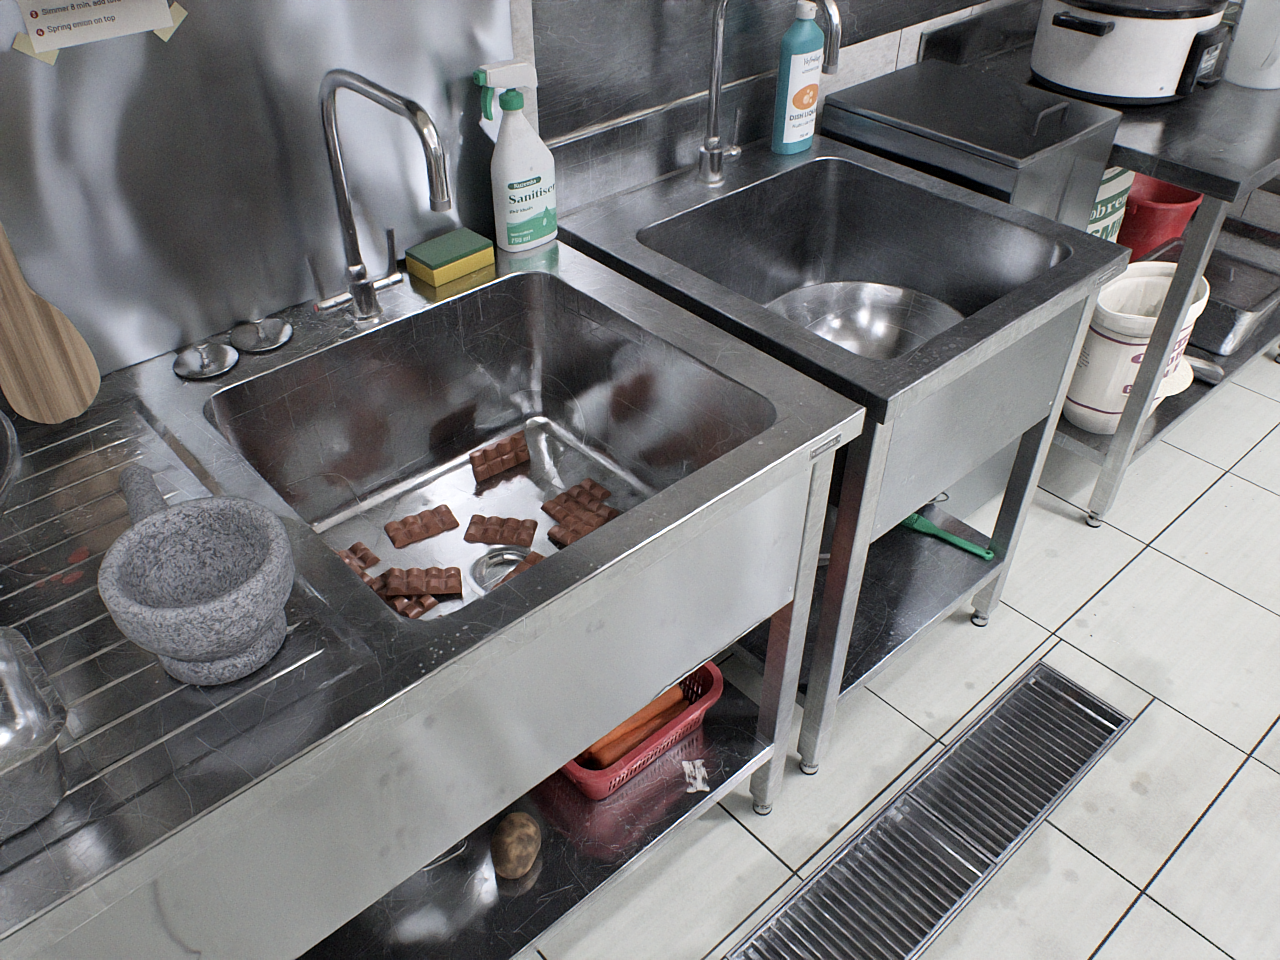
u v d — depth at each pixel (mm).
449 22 1404
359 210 1450
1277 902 1679
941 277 1838
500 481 1593
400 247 1525
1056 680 2046
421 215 1523
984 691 2012
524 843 1459
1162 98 2069
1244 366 2568
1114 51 2019
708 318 1489
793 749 1907
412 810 1061
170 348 1359
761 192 1828
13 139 1122
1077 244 1625
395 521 1508
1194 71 2026
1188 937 1633
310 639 982
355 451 1487
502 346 1582
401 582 1396
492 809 1168
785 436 1219
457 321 1498
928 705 1986
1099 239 1638
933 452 1523
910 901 1681
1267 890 1695
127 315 1299
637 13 1625
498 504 1552
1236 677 2040
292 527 1095
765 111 1919
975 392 1521
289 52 1278
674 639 1263
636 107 1718
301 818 947
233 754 873
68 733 898
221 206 1313
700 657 1335
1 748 882
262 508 954
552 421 1692
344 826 996
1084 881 1706
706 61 1775
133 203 1239
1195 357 2518
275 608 909
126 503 1135
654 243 1704
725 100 1833
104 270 1254
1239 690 2015
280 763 866
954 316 1731
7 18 1066
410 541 1485
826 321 1821
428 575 1414
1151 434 2324
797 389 1295
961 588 1949
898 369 1349
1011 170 1734
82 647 974
